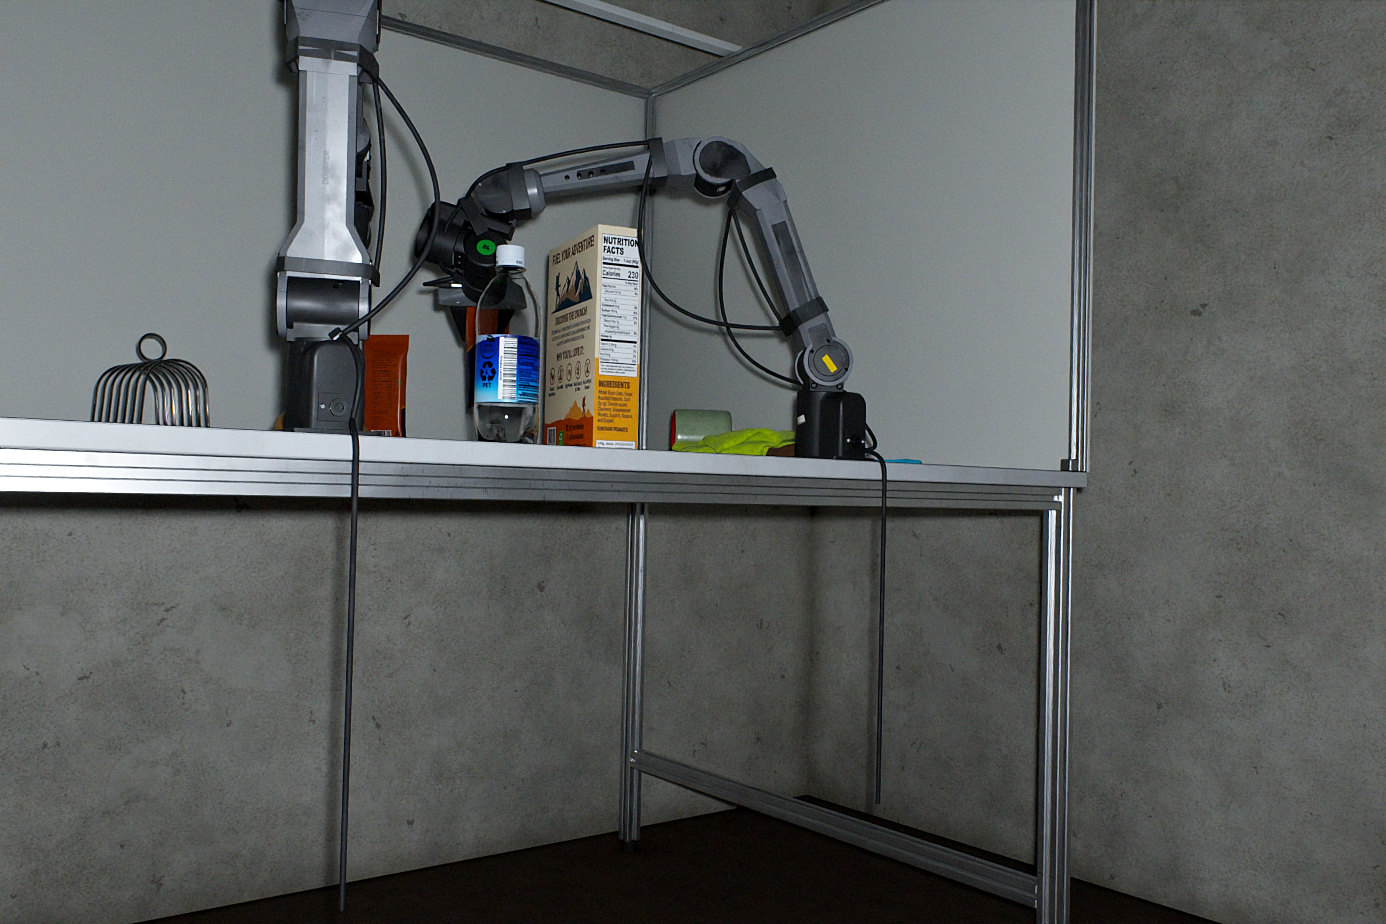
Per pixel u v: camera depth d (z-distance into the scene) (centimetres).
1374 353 203.4
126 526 207.2
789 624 304.6
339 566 230.9
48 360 192.7
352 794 232.3
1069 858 172.5
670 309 257.8
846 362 147.4
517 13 256.0
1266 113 219.6
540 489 119.1
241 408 211.3
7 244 189.2
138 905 208.1
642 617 258.7
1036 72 183.7
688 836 269.1
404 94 230.4
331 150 107.8
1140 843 234.2
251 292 212.5
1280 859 212.8
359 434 108.0
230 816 217.9
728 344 241.5
